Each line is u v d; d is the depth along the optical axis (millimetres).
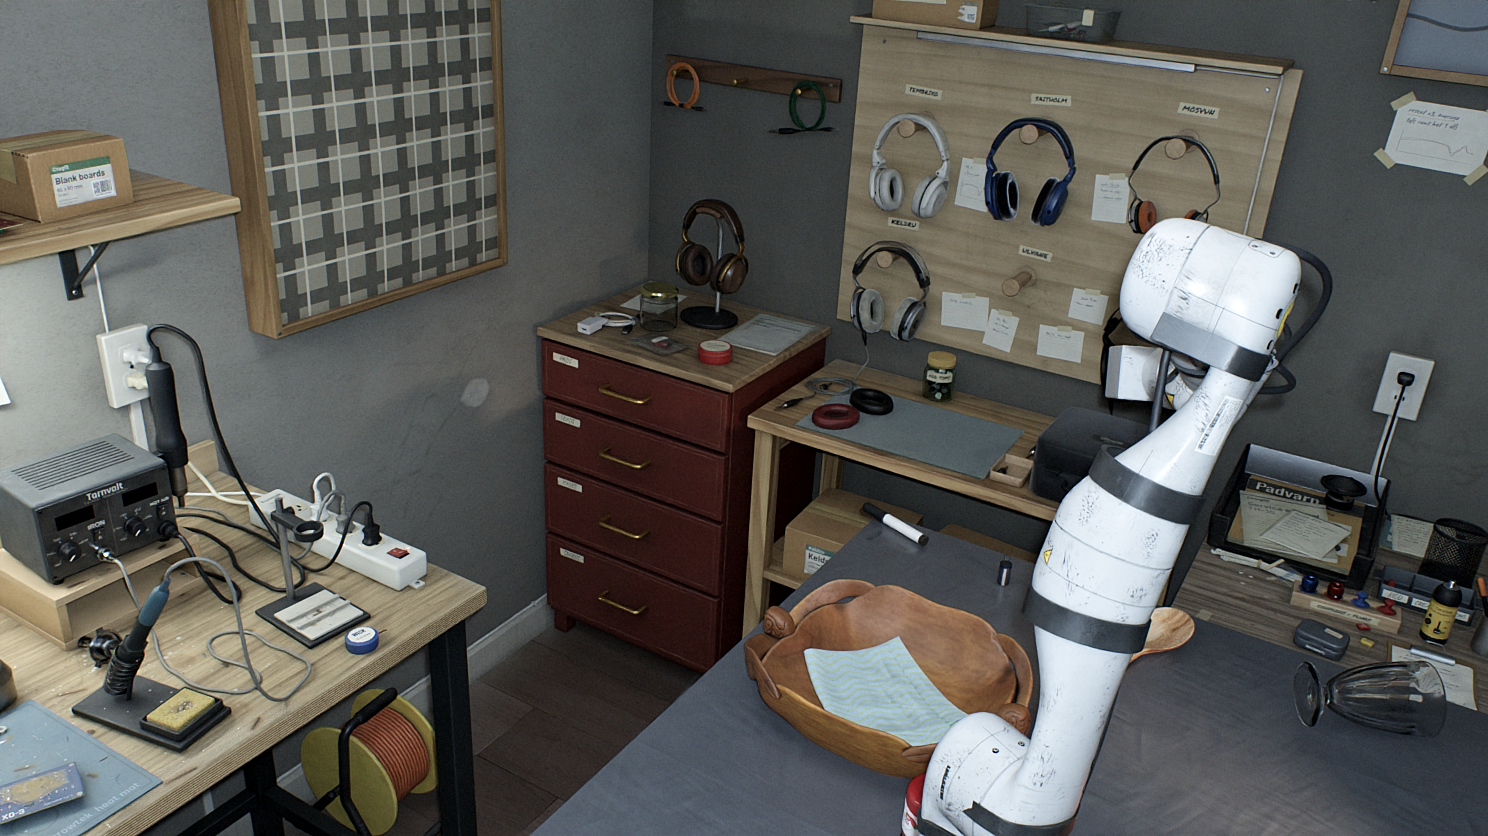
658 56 2684
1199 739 1452
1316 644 1715
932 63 2319
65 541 1452
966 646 1512
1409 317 2055
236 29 1705
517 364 2565
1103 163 2210
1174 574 2449
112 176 1485
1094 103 2182
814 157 2562
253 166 1788
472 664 2693
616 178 2699
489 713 2616
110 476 1486
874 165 2389
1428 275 2018
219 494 1817
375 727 2199
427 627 1570
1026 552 2432
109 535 1498
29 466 1497
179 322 1821
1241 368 786
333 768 2192
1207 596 1857
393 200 2049
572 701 2670
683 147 2732
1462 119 1916
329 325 2081
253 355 1957
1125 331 2297
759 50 2544
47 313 1639
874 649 1540
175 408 1568
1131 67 2127
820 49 2469
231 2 1692
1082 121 2205
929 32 2204
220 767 1320
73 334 1679
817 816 1295
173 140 1733
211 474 1913
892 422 2377
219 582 1633
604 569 2716
